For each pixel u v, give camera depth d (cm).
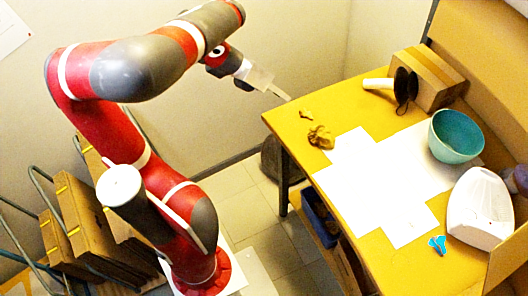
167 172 74.8
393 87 72.8
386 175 80.2
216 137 164.5
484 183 61.6
